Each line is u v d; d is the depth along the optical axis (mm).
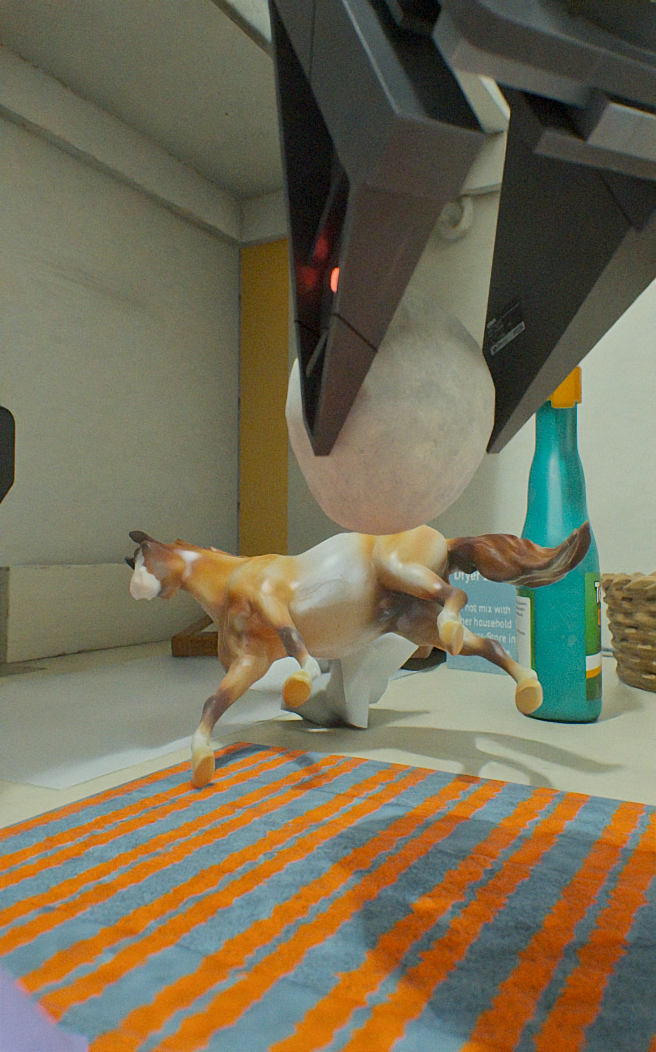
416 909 233
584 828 303
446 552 439
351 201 185
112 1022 178
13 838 291
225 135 951
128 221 959
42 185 853
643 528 867
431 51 191
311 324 237
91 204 910
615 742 462
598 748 447
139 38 777
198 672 689
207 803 327
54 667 727
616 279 238
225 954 207
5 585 753
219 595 432
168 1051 168
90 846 282
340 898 239
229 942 213
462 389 244
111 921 225
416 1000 187
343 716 479
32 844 285
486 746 445
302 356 238
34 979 196
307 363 239
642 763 418
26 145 836
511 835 293
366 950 209
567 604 508
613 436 885
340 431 244
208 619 823
